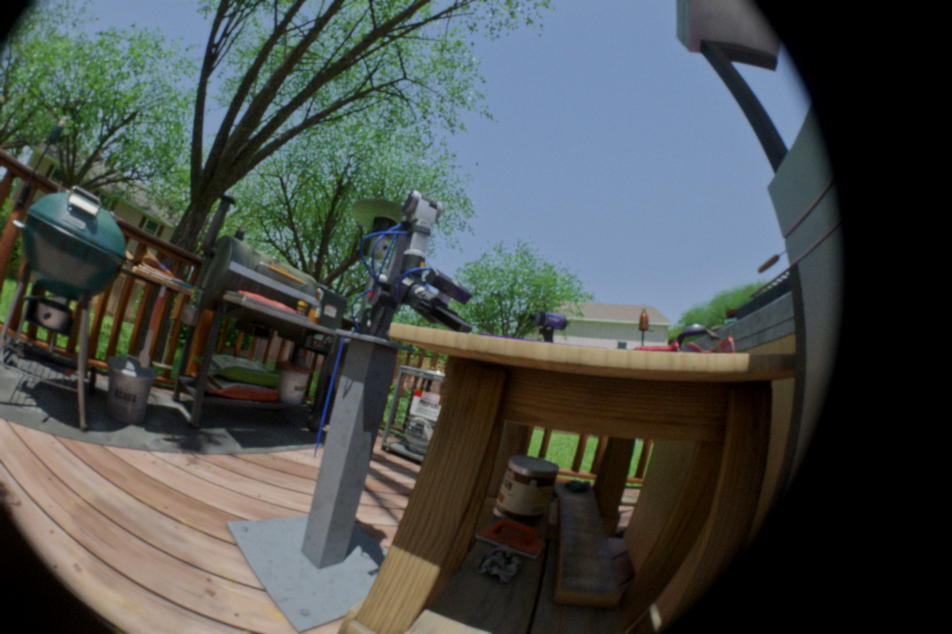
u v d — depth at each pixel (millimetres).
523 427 953
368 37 3454
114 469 530
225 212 1592
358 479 663
